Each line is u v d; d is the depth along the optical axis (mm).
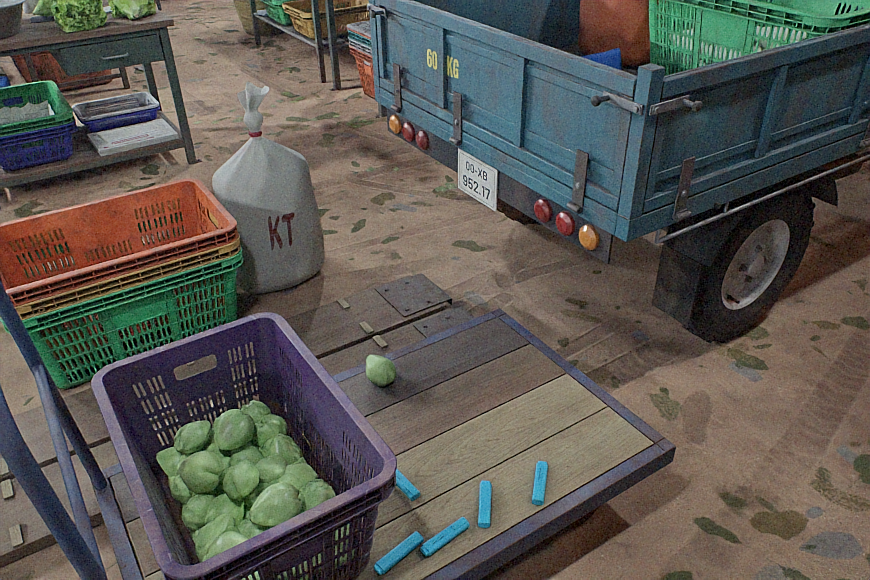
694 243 2068
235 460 1534
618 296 2651
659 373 2287
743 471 1945
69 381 2232
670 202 1729
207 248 2224
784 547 1744
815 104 1918
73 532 914
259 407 1654
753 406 2155
